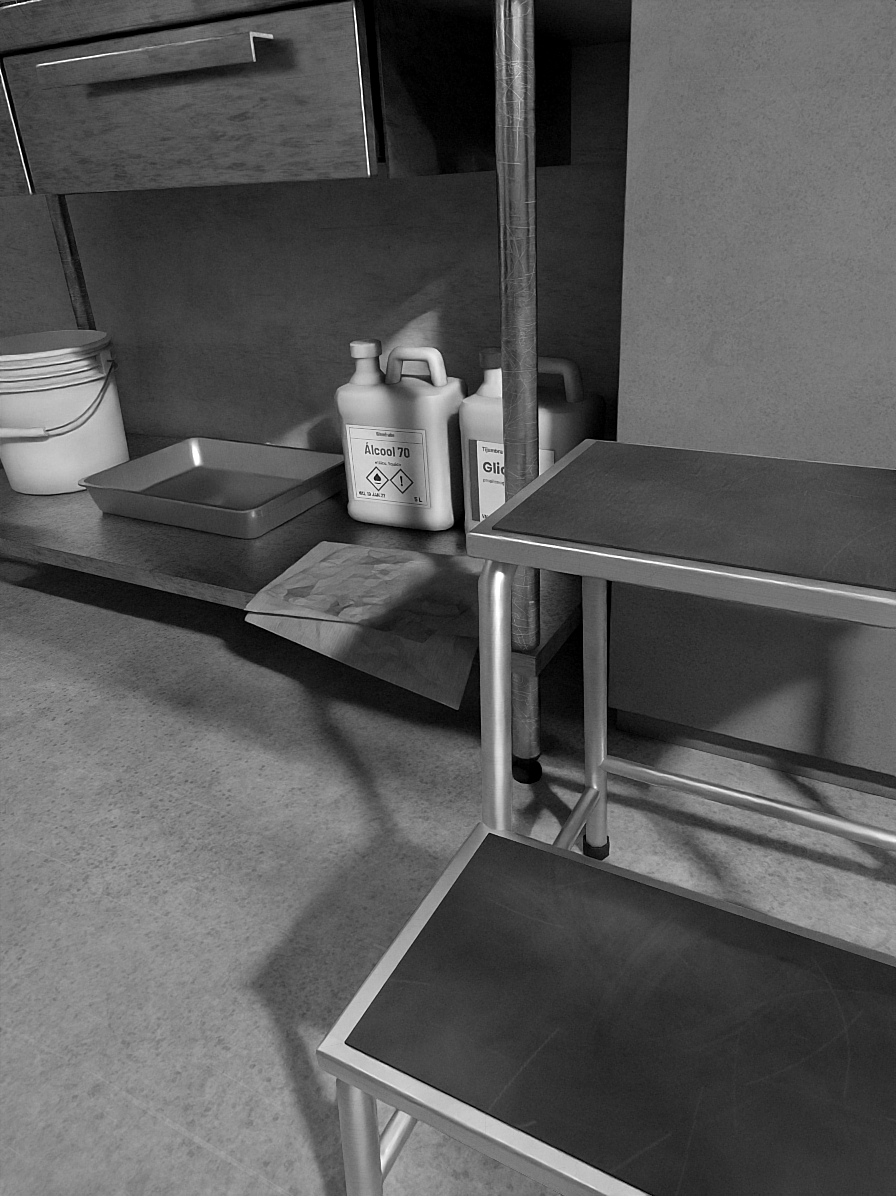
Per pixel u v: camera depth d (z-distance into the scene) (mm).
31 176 1043
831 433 855
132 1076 766
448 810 1060
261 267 1640
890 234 761
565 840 854
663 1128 458
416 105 864
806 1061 487
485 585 587
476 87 960
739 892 919
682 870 952
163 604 1617
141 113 919
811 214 783
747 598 495
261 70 832
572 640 1417
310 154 845
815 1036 500
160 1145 710
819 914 888
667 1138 453
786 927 574
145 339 1865
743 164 792
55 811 1097
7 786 1148
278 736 1218
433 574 1200
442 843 1009
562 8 896
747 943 561
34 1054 791
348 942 887
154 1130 722
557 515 585
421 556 1262
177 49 828
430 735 1201
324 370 1672
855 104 733
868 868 940
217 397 1837
